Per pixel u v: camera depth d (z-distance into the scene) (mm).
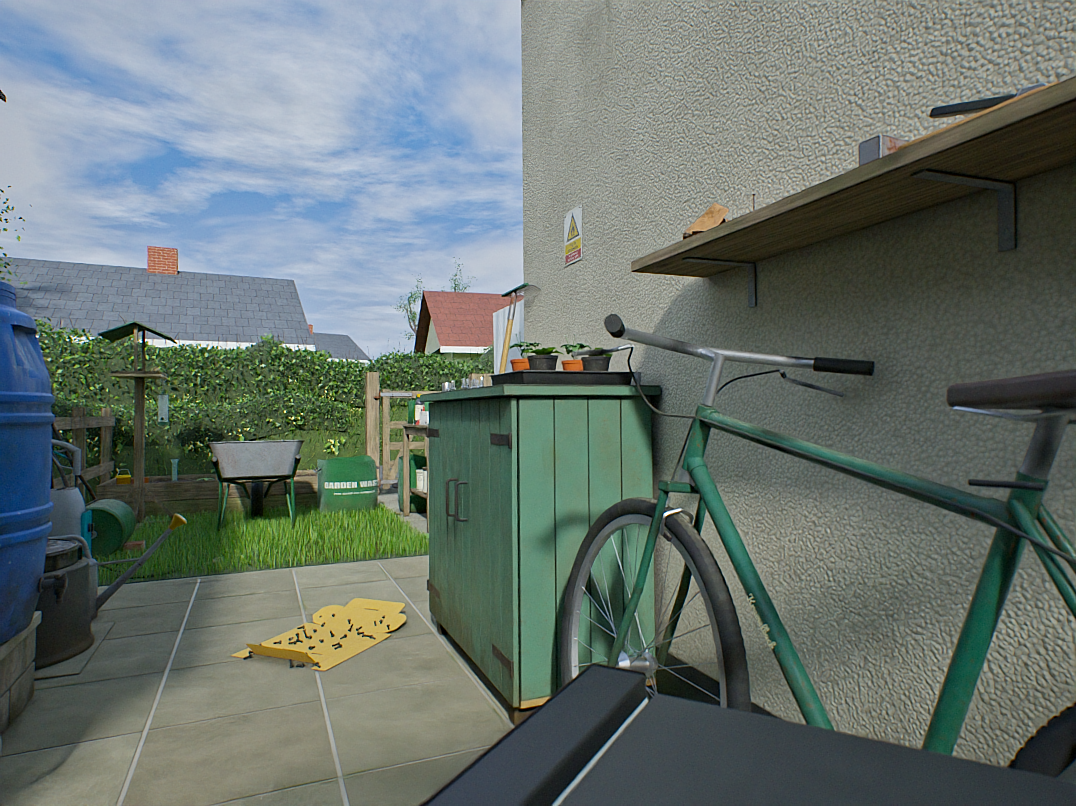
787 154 1515
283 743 1772
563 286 2613
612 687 594
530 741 499
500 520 1899
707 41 1785
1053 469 1017
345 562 3884
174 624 2791
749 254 1521
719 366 1243
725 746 515
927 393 1200
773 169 1555
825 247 1412
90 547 3735
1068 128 870
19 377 1821
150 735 1835
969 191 1107
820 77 1430
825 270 1412
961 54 1151
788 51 1516
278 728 1856
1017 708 1067
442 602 2487
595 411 1909
